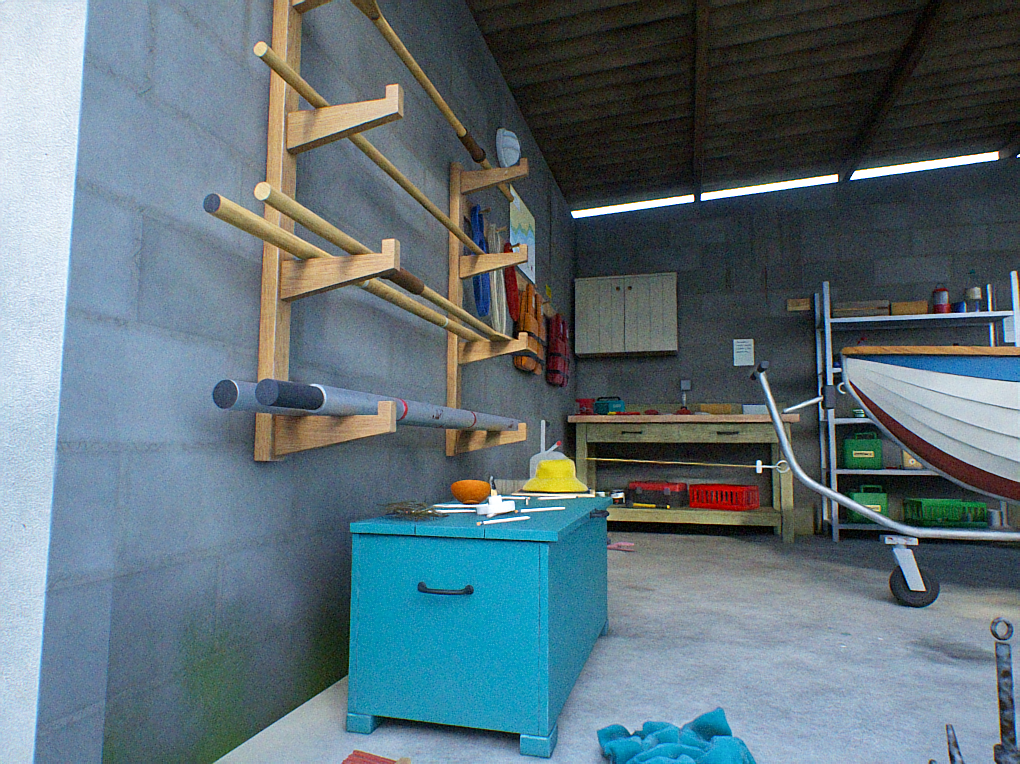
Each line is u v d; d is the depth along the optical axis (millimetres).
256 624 1462
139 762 1148
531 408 4028
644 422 4886
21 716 978
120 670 1114
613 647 2114
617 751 1275
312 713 1572
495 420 2444
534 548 1402
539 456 3107
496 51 3546
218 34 1378
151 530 1183
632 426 4870
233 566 1392
